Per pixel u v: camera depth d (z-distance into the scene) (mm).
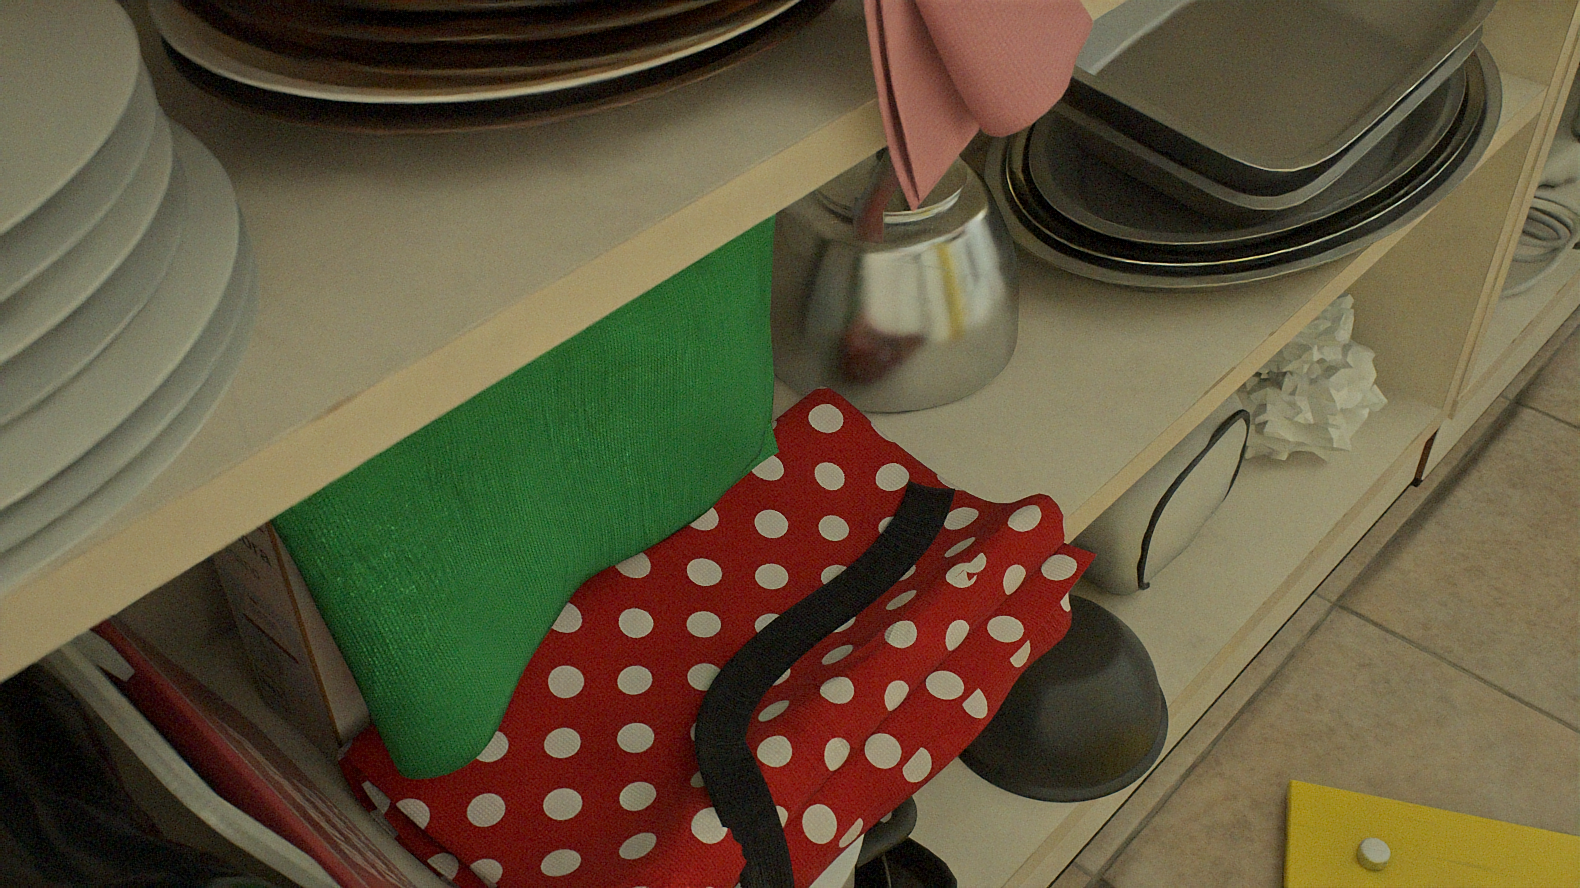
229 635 648
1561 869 949
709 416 605
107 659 469
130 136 333
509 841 552
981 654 625
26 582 302
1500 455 1257
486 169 416
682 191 405
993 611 632
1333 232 801
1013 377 769
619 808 563
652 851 532
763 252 600
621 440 577
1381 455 1117
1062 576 654
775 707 589
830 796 578
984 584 626
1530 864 952
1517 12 971
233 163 421
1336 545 1127
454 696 526
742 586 645
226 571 565
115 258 319
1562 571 1158
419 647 513
